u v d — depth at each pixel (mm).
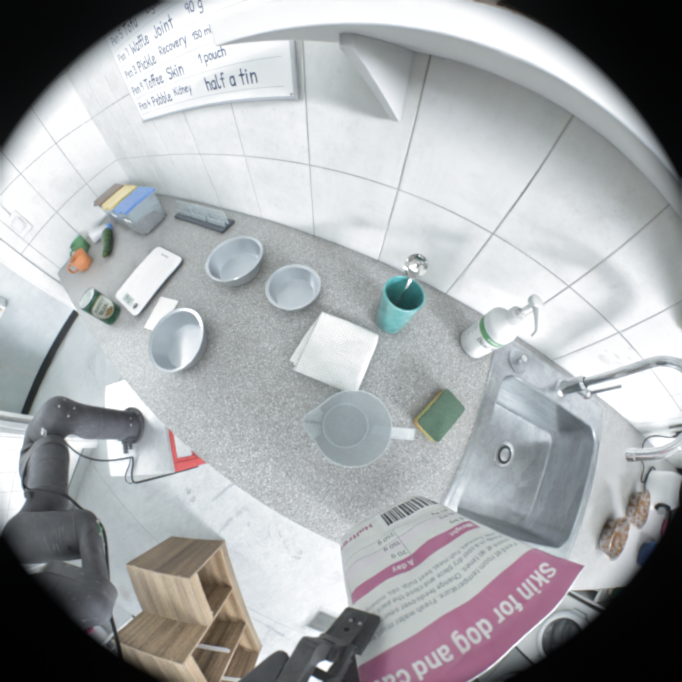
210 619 470
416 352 450
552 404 414
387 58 107
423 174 295
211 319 473
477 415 399
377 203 397
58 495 159
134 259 559
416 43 73
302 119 285
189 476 1079
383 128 253
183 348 442
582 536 247
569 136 115
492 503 454
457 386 423
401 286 414
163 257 531
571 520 284
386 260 533
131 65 164
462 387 422
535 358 443
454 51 66
